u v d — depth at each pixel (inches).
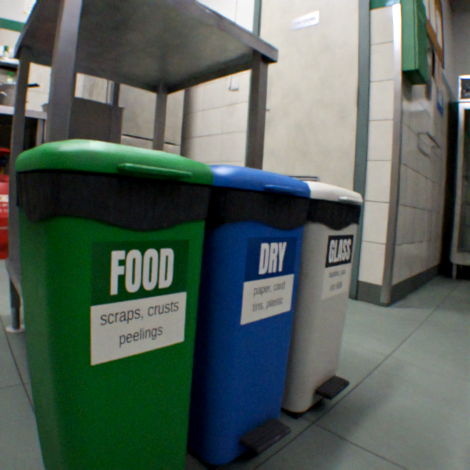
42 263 14.60
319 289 30.66
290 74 91.90
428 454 25.62
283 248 25.61
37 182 14.06
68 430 15.06
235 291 22.50
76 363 14.80
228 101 110.25
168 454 19.67
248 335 23.94
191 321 20.01
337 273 32.91
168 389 19.15
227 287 22.26
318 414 32.59
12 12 88.60
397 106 70.38
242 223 22.15
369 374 41.60
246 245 22.65
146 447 18.32
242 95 105.57
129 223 16.00
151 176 16.46
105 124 52.36
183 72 50.62
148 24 35.37
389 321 63.27
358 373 41.69
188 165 18.30
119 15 33.17
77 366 14.83
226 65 46.74
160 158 16.99
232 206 21.49
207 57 44.31
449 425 29.51
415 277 90.84
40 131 81.71
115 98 52.95
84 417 15.25
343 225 32.47
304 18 87.76
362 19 74.93
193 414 24.73
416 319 65.05
